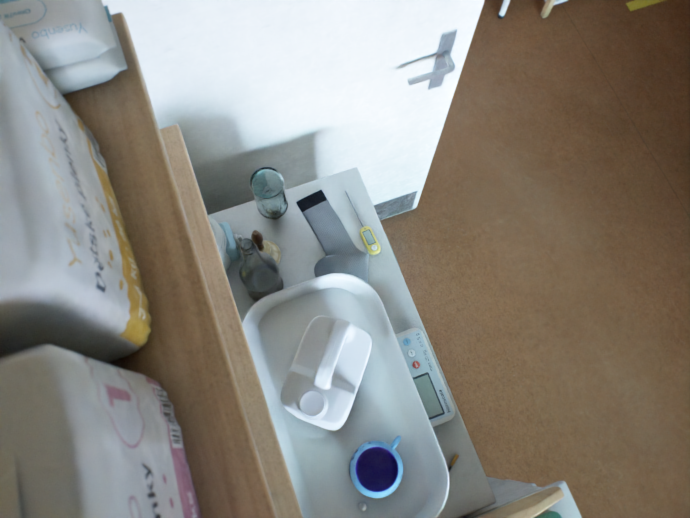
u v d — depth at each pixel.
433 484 1.179
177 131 1.026
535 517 1.164
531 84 2.628
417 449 1.207
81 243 0.472
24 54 0.519
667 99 2.609
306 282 1.282
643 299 2.311
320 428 1.220
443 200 2.441
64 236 0.432
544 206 2.436
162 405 0.552
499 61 2.667
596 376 2.212
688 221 2.420
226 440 0.594
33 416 0.369
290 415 1.228
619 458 2.118
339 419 0.979
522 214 2.424
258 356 1.261
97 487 0.362
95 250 0.506
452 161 2.500
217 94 1.267
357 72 1.378
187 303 0.639
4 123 0.437
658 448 2.130
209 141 1.424
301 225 1.433
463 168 2.490
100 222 0.549
